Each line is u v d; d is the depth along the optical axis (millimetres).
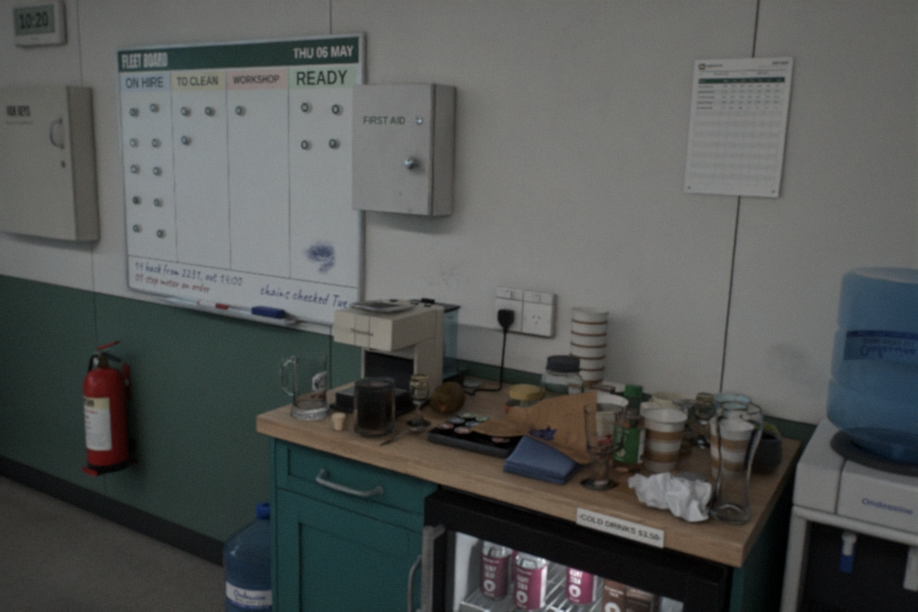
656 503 1418
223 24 2536
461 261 2203
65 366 3275
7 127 3063
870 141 1643
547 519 1522
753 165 1762
